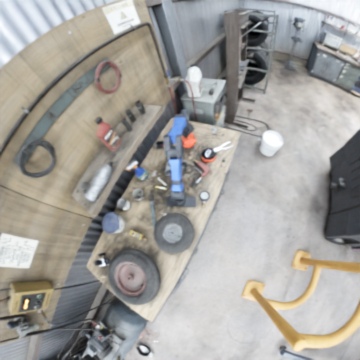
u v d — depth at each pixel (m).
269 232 1.436
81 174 0.693
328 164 1.523
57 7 0.239
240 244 1.469
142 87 0.856
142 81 0.831
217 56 2.070
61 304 0.755
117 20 0.450
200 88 1.233
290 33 2.124
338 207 0.932
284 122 2.019
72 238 0.723
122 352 0.735
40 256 0.513
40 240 0.513
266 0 1.616
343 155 1.029
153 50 0.771
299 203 1.462
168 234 0.832
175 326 1.166
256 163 1.842
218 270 1.398
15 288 0.315
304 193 1.491
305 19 1.517
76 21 0.305
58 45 0.313
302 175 1.593
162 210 0.951
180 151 0.700
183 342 1.039
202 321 1.146
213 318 1.140
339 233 0.808
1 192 0.310
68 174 0.617
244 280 1.274
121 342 0.715
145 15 0.553
